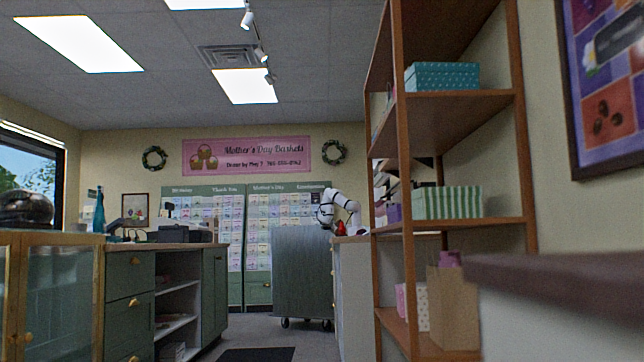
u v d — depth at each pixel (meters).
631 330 0.267
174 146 7.064
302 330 4.939
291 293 4.962
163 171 7.017
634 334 0.264
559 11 1.222
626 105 0.982
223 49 4.396
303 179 6.998
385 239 2.588
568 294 0.312
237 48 4.300
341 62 4.756
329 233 4.809
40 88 5.214
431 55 2.127
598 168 1.072
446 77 1.690
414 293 1.417
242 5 3.558
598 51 1.074
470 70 1.700
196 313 3.772
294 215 6.752
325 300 4.762
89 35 3.968
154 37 4.050
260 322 5.540
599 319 0.300
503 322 0.462
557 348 0.354
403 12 1.717
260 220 6.701
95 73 4.822
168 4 3.507
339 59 4.676
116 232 6.908
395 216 2.147
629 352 0.269
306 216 6.745
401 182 1.459
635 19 0.945
